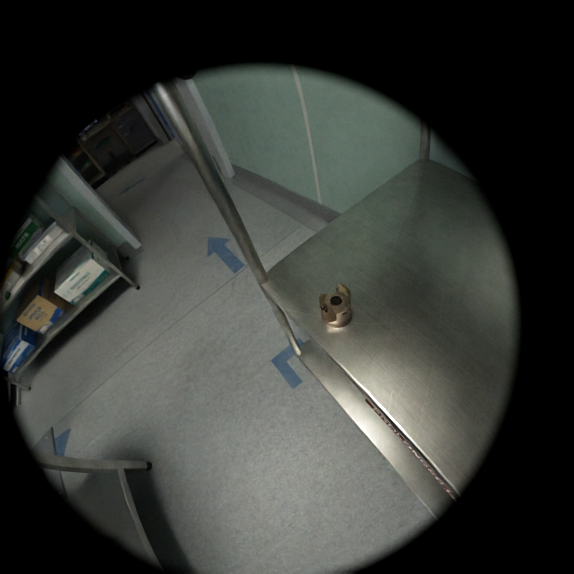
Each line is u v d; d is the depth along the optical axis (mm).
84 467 651
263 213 1491
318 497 707
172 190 2166
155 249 1729
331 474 728
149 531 806
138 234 1957
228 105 1192
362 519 636
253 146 1326
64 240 1104
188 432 961
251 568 653
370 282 388
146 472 933
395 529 588
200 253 1509
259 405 918
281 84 783
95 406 1202
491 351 275
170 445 958
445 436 255
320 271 432
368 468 701
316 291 415
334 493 698
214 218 1654
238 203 1646
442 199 418
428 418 271
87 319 1621
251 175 1635
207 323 1207
